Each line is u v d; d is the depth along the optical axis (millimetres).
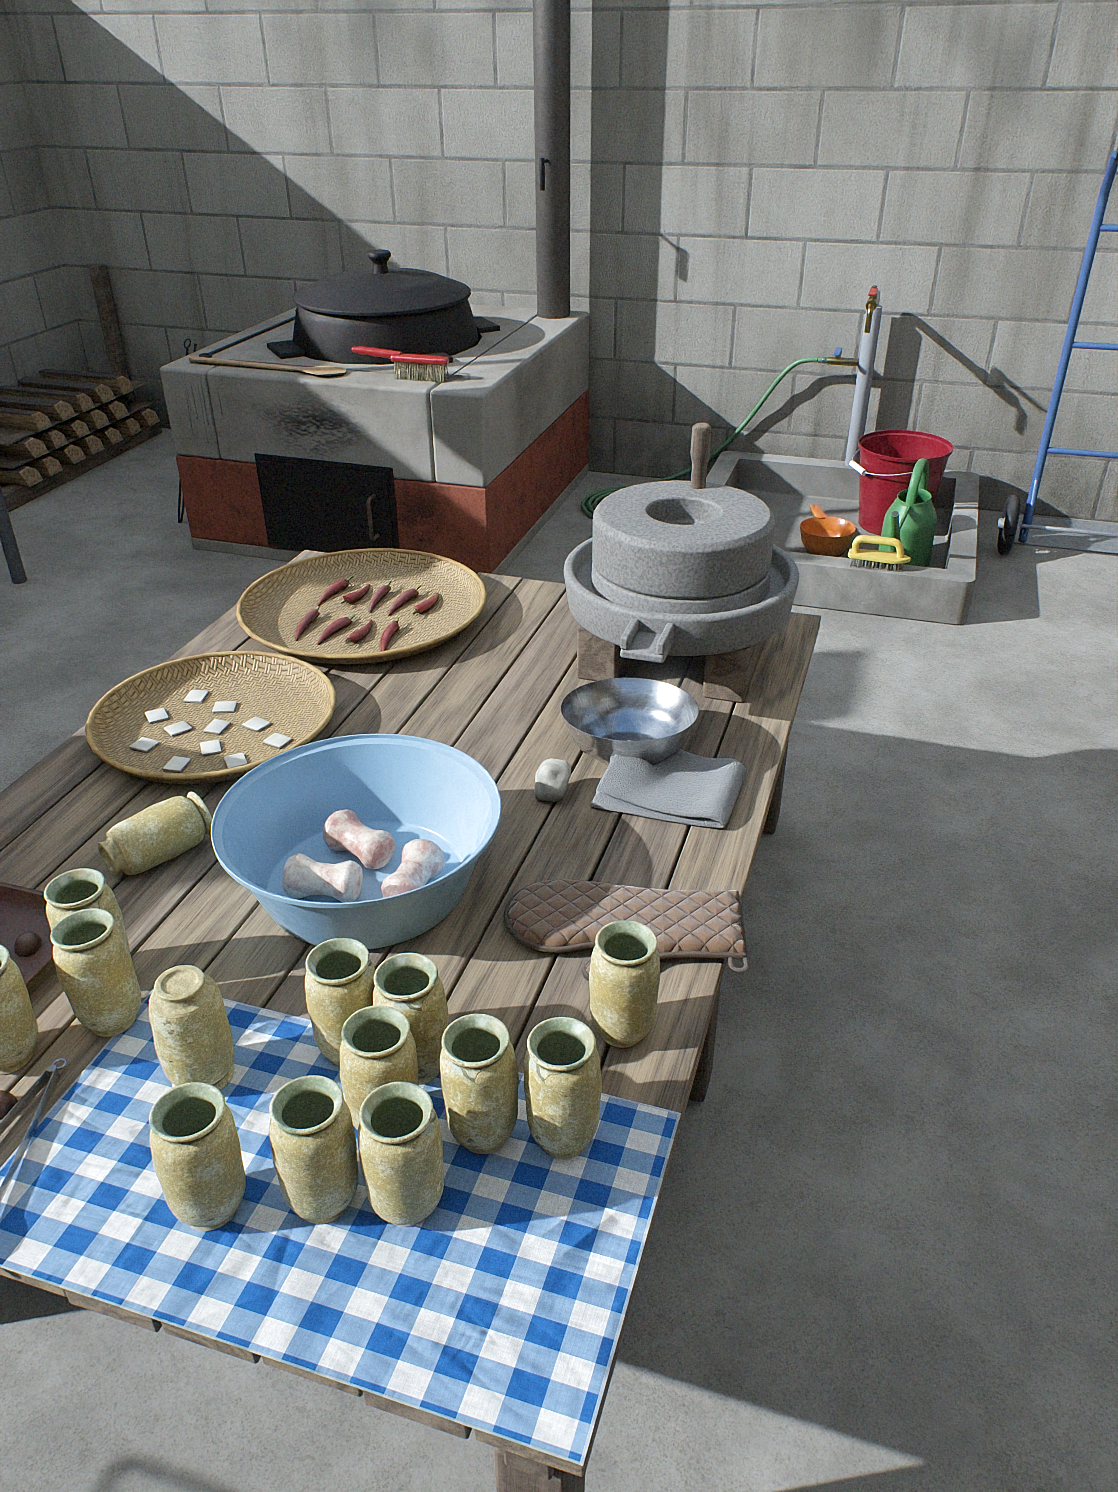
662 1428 1371
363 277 3405
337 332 3306
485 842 1407
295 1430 1375
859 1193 1635
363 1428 1375
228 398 3287
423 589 2280
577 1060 1156
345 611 2201
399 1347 995
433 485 3226
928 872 2232
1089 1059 1837
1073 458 3637
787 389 3800
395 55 3645
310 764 1585
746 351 3778
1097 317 3414
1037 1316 1482
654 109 3493
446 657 2049
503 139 3673
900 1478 1323
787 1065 1832
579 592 1871
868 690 2823
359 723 1863
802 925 2109
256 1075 1249
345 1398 1405
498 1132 1129
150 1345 1464
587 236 3746
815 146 3411
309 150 3885
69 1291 1050
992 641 3029
